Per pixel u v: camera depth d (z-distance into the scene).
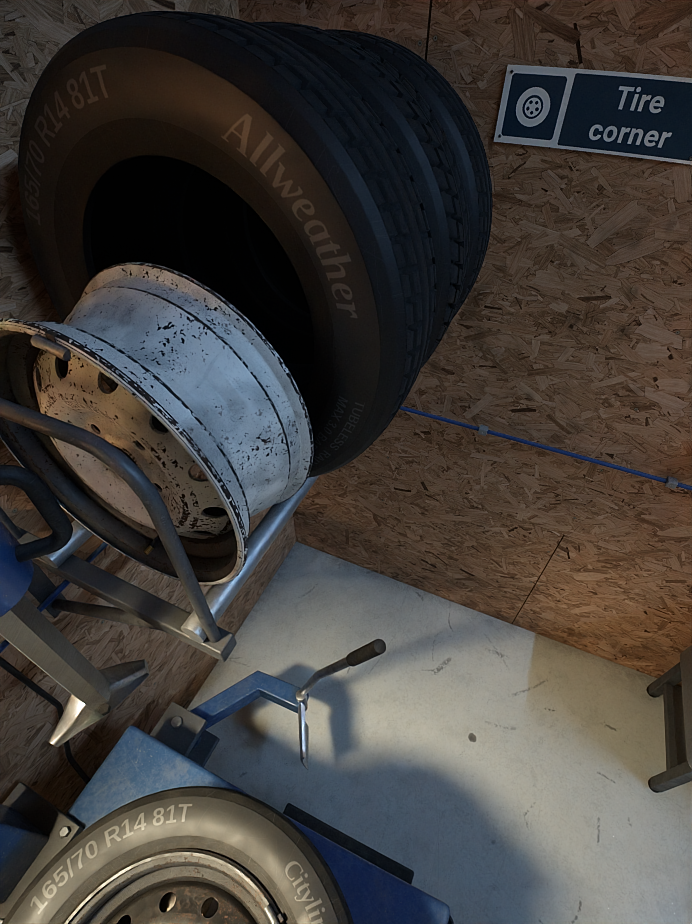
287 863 0.660
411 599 1.925
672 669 1.529
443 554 1.736
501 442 1.291
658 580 1.373
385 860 0.941
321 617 1.857
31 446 0.592
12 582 0.369
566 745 1.515
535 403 1.167
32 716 0.921
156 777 0.939
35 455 0.599
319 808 1.377
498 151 0.852
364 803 1.389
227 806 0.714
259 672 1.365
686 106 0.698
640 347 0.973
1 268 0.626
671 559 1.302
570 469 1.251
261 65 0.359
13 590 0.371
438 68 0.806
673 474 1.130
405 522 1.706
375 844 1.312
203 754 1.290
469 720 1.574
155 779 0.936
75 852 0.661
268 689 1.329
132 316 0.454
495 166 0.871
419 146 0.512
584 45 0.705
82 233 0.554
